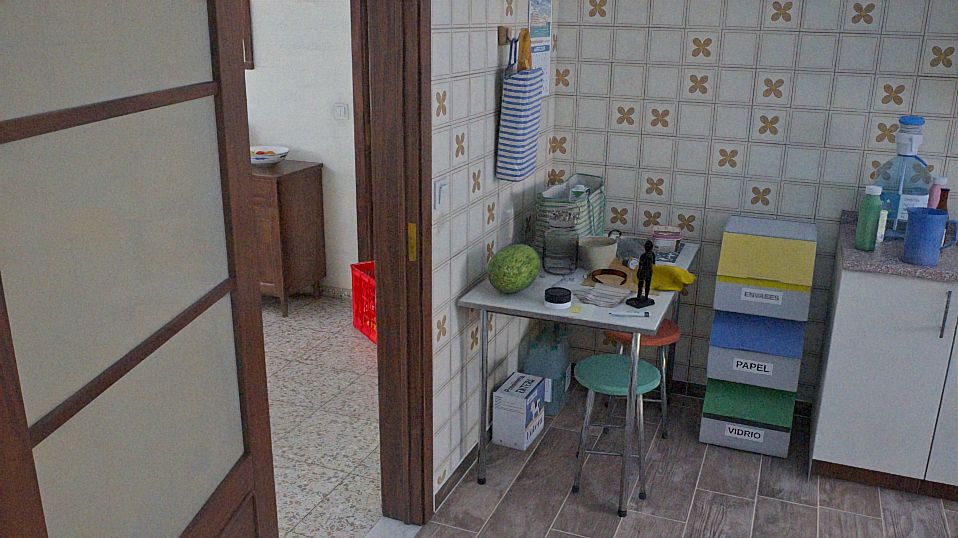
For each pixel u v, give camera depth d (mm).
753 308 3139
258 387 1708
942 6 2996
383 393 2706
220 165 1506
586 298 2800
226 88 1479
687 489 3050
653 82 3465
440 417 2848
